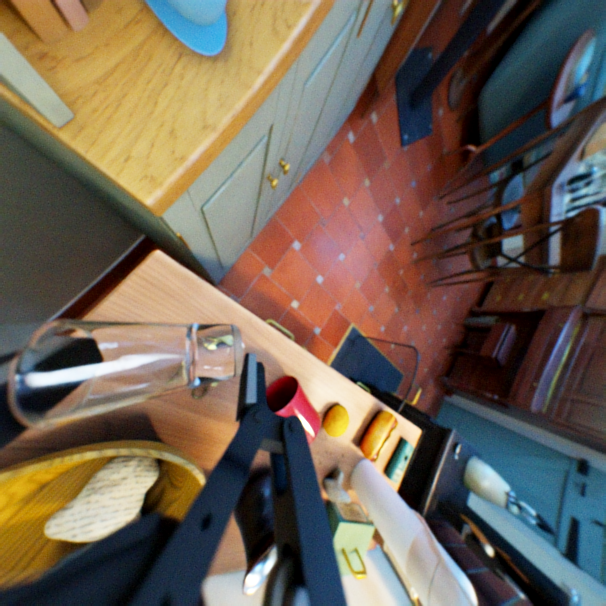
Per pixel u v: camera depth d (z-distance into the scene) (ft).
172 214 0.765
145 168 0.597
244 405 0.238
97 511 0.559
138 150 0.587
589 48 3.880
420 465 2.720
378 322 5.170
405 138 4.501
